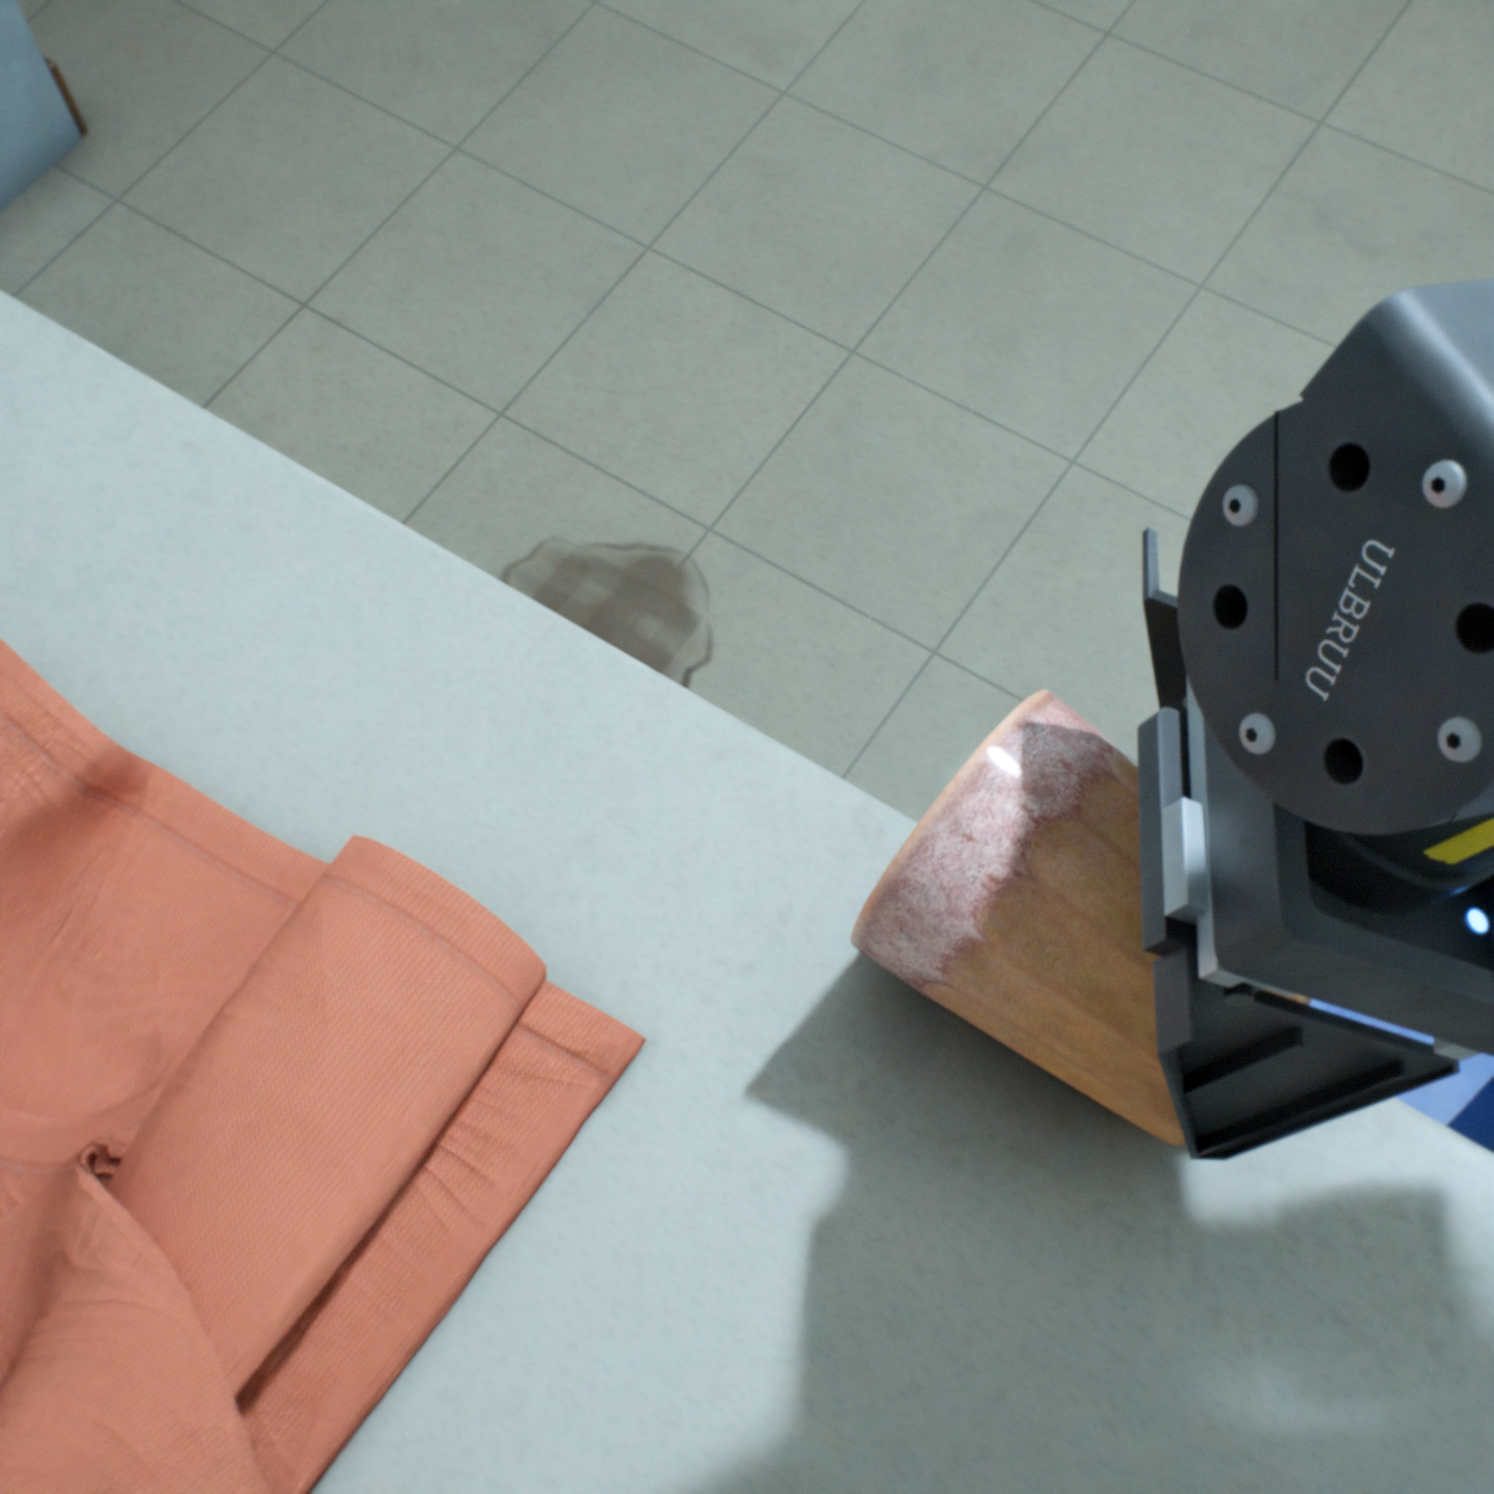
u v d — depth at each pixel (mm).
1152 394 1725
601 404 1741
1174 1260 474
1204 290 1777
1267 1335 465
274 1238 435
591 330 1781
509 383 1756
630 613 1636
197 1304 428
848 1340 467
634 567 1658
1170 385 1729
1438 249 1787
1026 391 1732
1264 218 1813
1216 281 1781
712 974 512
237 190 1873
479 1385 465
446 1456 458
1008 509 1673
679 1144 491
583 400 1744
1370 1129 487
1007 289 1786
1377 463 255
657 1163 489
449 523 1686
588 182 1865
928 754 1565
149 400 608
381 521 584
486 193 1862
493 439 1727
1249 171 1840
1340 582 263
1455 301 256
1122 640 1608
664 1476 455
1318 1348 463
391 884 482
